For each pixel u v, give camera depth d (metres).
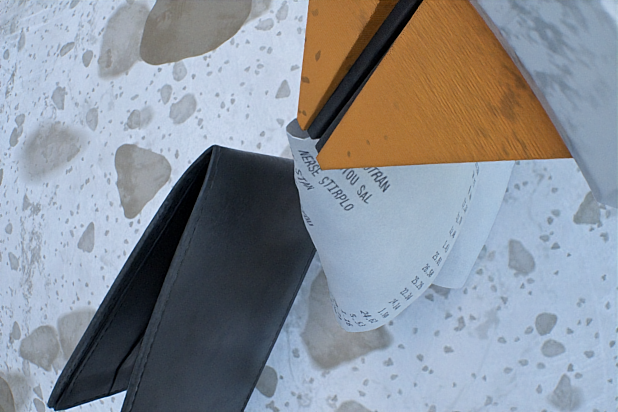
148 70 0.256
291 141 0.084
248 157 0.141
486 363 0.175
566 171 0.169
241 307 0.170
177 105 0.245
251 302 0.176
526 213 0.174
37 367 0.281
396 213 0.105
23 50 0.316
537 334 0.168
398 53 0.055
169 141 0.245
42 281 0.282
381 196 0.101
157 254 0.143
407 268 0.120
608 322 0.157
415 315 0.189
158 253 0.143
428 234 0.117
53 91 0.292
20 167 0.301
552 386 0.163
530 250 0.173
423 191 0.105
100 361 0.159
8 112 0.315
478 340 0.178
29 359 0.285
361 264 0.114
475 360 0.177
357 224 0.104
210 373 0.170
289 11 0.223
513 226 0.176
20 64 0.315
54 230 0.279
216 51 0.238
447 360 0.182
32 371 0.284
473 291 0.180
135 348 0.173
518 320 0.172
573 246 0.166
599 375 0.156
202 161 0.130
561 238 0.168
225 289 0.156
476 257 0.174
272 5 0.227
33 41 0.311
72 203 0.273
